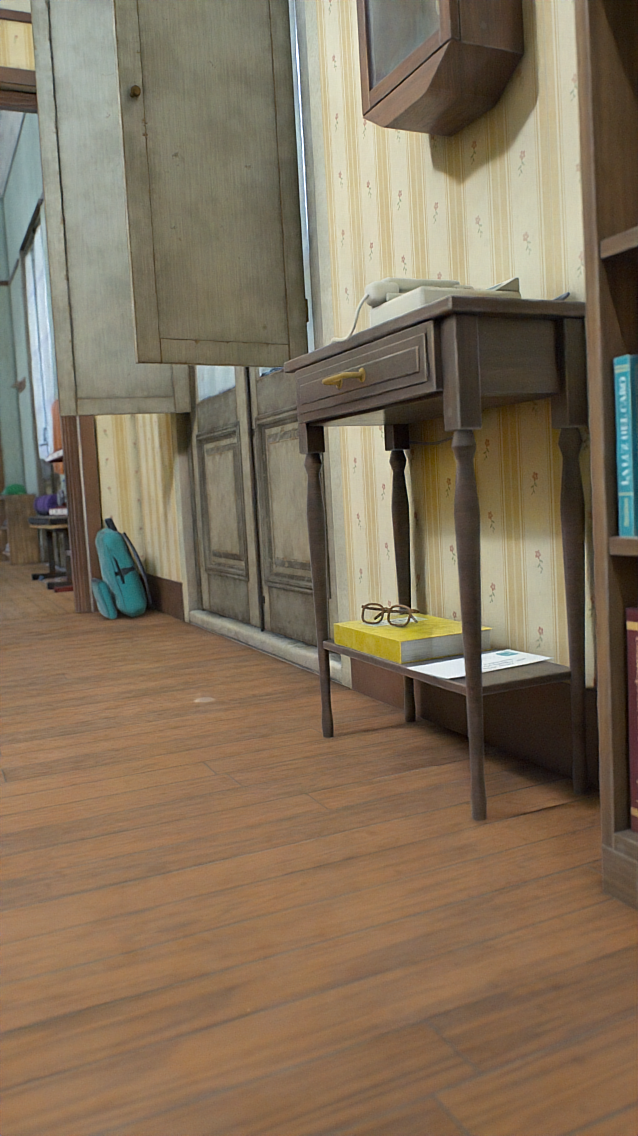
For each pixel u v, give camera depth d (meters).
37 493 7.643
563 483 1.331
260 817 1.351
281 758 1.647
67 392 3.176
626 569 1.002
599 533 0.995
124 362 3.235
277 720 1.925
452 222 1.623
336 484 2.173
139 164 2.035
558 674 1.348
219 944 0.972
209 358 2.152
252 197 2.201
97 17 3.128
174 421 3.459
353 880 1.114
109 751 1.756
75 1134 0.686
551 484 1.434
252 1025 0.819
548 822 1.266
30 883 1.157
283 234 2.251
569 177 1.332
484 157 1.518
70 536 4.025
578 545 1.329
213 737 1.817
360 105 1.896
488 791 1.408
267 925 1.010
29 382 7.532
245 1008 0.847
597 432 0.984
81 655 2.894
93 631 3.423
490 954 0.919
